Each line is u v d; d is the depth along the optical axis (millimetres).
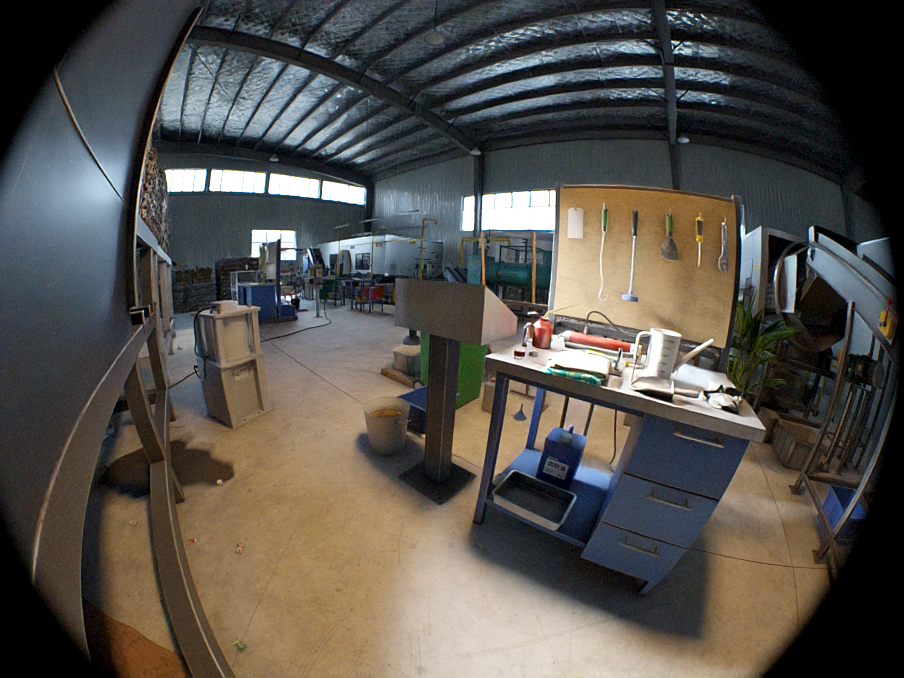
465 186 14153
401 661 518
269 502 1160
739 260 684
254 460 1454
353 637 588
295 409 2152
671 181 7503
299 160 14589
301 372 2958
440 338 1279
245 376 1897
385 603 748
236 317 1740
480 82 7645
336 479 1426
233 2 2291
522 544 1036
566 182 10617
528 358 949
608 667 380
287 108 8645
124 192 526
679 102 4976
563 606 693
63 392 186
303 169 15019
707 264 783
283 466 1458
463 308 1108
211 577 644
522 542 1048
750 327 1158
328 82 7553
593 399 774
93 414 295
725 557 593
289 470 1434
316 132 11446
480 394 2668
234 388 1798
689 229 808
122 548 510
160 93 505
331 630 599
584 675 382
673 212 840
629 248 1017
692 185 6917
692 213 780
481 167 13181
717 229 715
